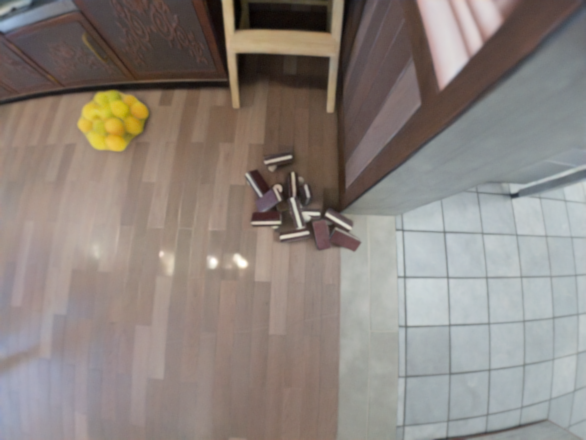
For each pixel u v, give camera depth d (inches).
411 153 14.26
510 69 6.89
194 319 31.19
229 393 29.33
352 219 34.48
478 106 8.83
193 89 38.64
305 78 39.41
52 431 26.96
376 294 32.32
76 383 28.80
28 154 35.91
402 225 34.46
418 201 25.12
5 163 35.57
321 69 39.90
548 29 5.01
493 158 13.38
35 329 30.08
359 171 25.52
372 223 34.42
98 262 32.44
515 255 33.74
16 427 26.45
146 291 31.79
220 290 32.05
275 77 39.35
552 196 36.01
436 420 28.78
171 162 35.79
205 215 34.16
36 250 32.53
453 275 32.98
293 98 38.50
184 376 29.62
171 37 26.05
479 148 12.35
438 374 30.19
